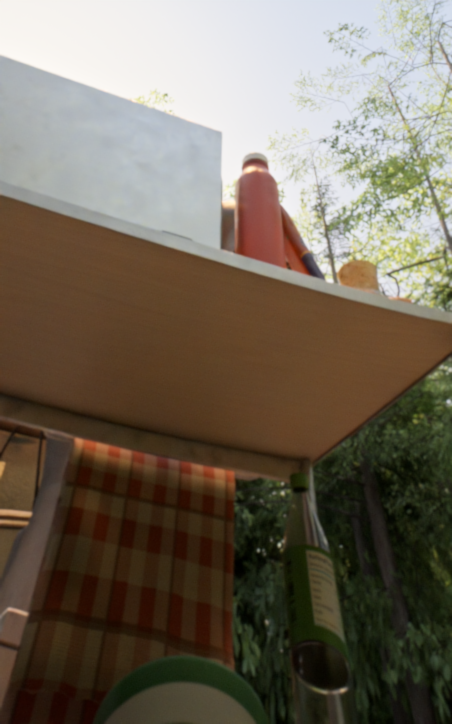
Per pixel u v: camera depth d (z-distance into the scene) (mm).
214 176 774
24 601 946
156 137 791
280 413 839
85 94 805
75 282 673
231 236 997
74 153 702
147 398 821
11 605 952
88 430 844
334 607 644
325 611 637
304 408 830
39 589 731
